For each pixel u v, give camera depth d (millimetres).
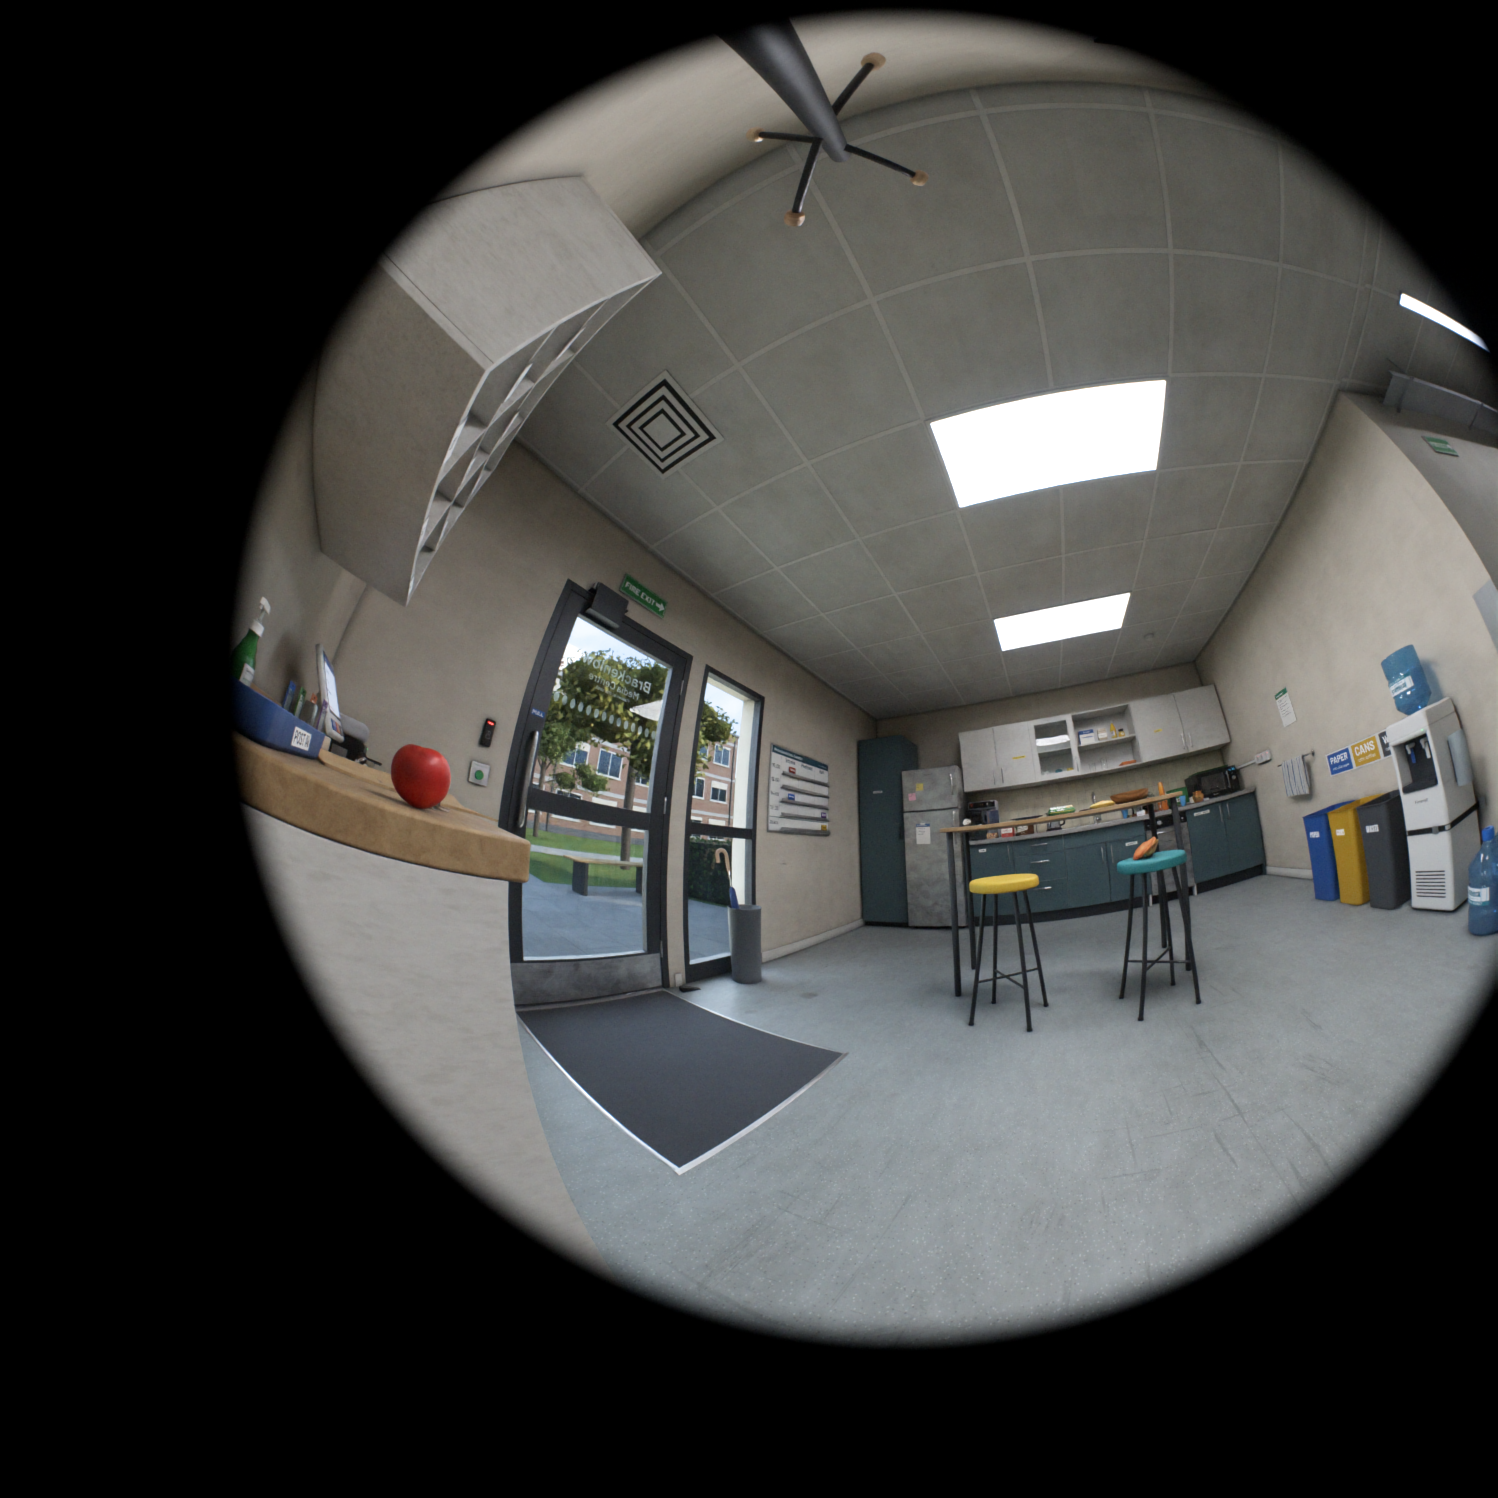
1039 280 854
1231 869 2507
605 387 1052
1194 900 2441
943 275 871
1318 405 925
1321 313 493
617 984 1191
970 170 485
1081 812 1794
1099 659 3774
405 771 136
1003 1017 1306
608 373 999
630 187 230
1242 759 2932
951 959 2313
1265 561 2108
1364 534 1016
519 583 1205
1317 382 815
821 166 461
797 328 1038
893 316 1027
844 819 3836
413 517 247
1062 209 573
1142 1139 362
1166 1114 416
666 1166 297
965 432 1527
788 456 1605
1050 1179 326
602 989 1104
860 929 3427
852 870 3738
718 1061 865
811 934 2807
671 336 949
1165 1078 569
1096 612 2936
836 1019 1377
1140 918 2441
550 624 1373
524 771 1141
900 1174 409
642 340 923
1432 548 556
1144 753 3512
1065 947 2197
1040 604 2847
